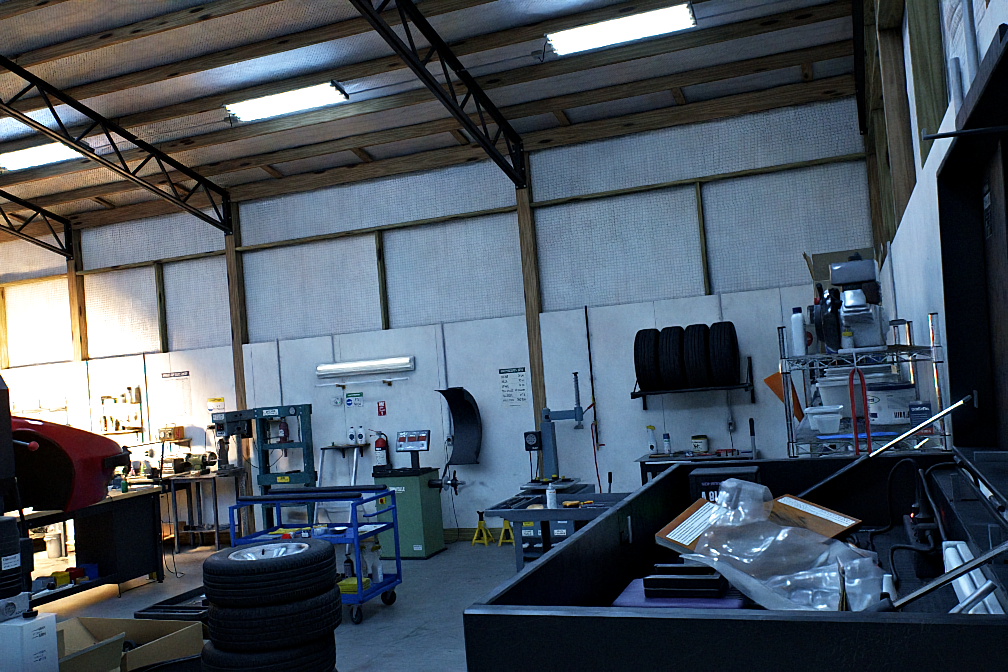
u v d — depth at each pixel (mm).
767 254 8818
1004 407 1523
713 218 9011
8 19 7810
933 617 699
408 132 9558
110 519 8522
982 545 1048
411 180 10204
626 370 9193
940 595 1209
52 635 3640
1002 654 677
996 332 1560
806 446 8570
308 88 8505
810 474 1738
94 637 6722
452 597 7402
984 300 1641
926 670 696
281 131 9437
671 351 8379
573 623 796
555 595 1036
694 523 1403
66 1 7556
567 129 9426
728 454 8444
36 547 11958
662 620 768
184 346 11328
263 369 10767
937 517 1298
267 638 4152
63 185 11076
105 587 8983
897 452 3267
